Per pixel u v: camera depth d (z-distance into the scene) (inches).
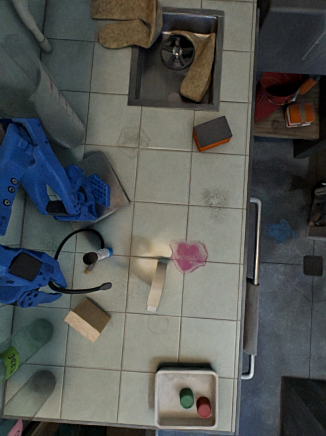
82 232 15.62
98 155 15.20
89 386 15.06
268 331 47.89
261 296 48.29
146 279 15.44
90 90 16.17
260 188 49.55
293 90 33.92
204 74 16.69
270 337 47.83
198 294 15.39
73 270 15.48
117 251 15.55
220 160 15.89
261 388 47.26
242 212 15.69
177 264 15.50
